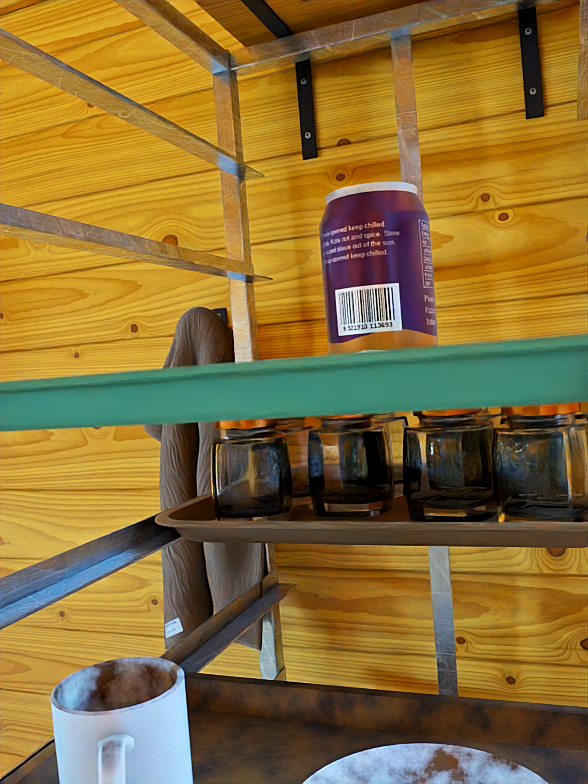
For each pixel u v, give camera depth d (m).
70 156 1.074
